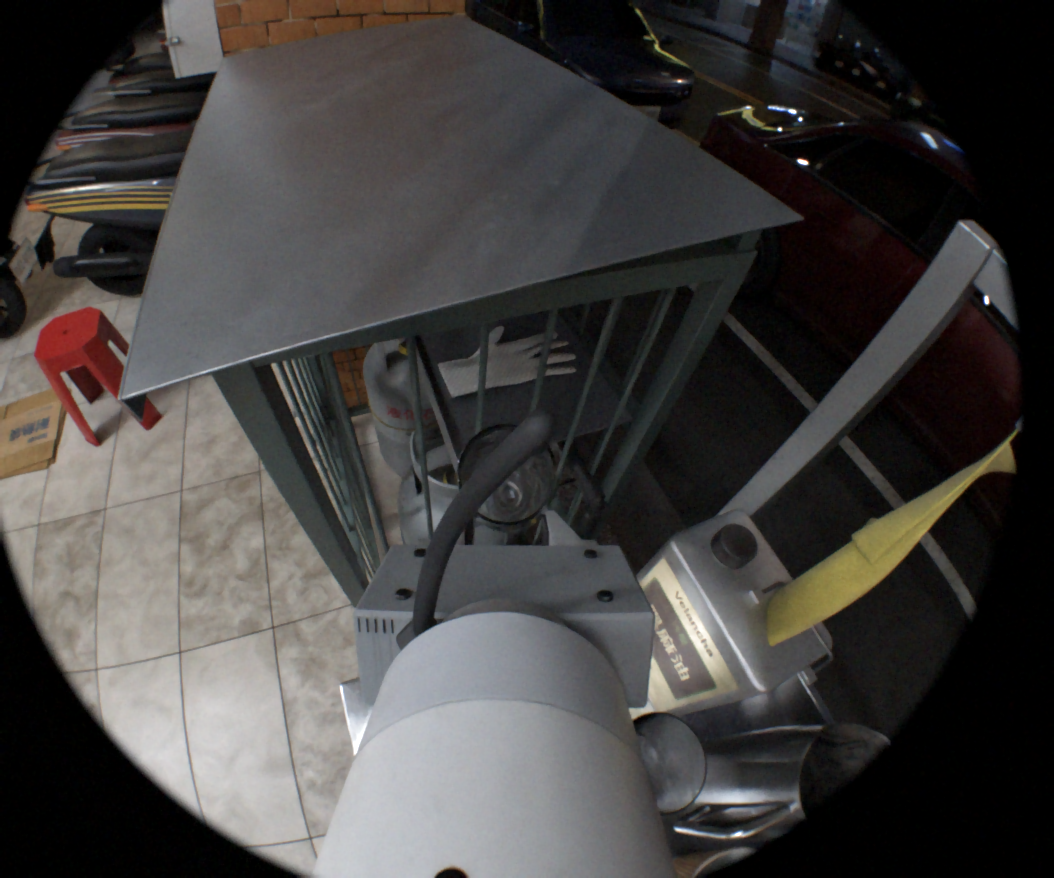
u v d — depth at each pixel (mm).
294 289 319
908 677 1482
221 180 443
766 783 328
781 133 2482
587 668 116
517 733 87
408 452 1485
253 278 330
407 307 304
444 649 117
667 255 409
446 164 439
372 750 93
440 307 304
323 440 835
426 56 721
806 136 2352
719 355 2634
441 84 611
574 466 680
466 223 368
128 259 1966
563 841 64
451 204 388
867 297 2192
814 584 325
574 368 721
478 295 310
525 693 99
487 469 101
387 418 1373
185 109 2268
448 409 653
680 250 417
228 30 862
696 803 423
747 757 374
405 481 1095
